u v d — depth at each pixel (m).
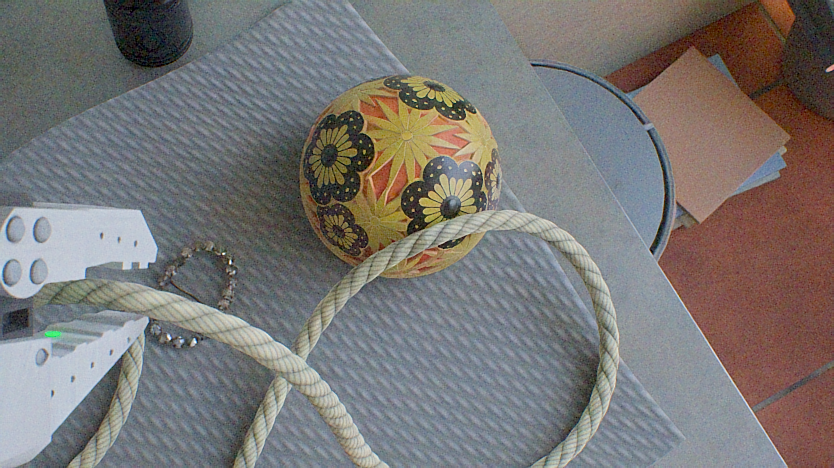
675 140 1.451
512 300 0.575
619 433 0.559
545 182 0.595
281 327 0.565
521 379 0.564
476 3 0.621
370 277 0.534
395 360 0.564
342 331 0.566
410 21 0.616
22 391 0.320
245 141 0.591
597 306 0.561
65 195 0.578
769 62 1.528
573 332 0.571
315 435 0.552
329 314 0.542
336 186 0.535
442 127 0.534
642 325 0.576
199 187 0.583
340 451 0.550
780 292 1.440
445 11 0.619
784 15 1.549
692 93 1.471
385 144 0.528
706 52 1.527
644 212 1.149
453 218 0.537
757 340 1.421
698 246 1.451
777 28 1.543
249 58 0.603
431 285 0.575
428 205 0.530
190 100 0.595
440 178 0.529
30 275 0.313
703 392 0.568
